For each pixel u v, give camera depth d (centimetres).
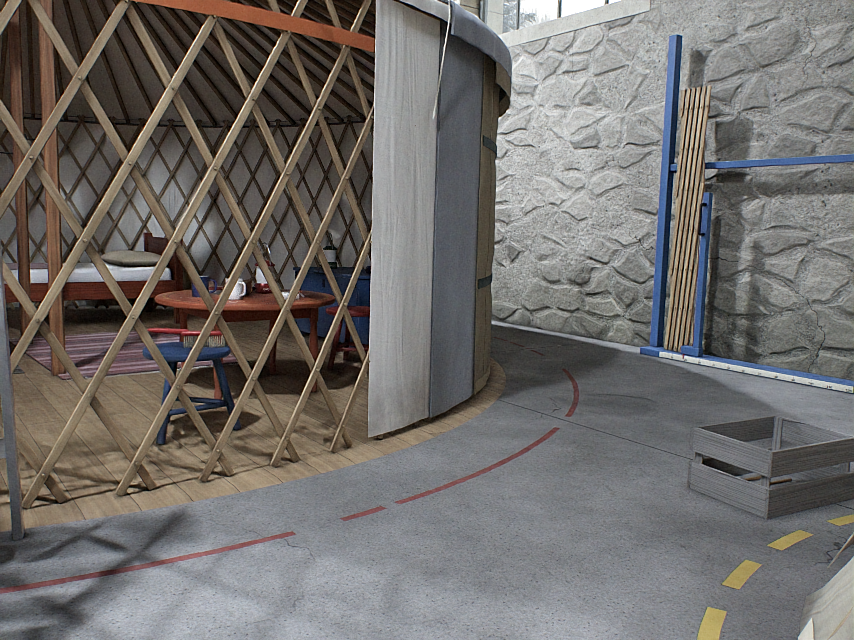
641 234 531.2
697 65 488.3
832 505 233.8
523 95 620.9
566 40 579.3
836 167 420.6
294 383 386.6
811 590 177.7
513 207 637.6
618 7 536.9
